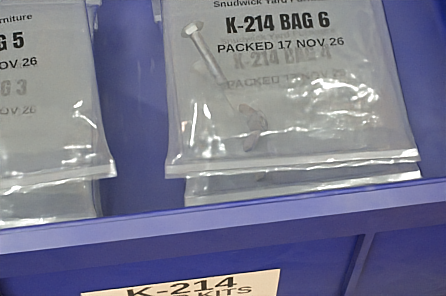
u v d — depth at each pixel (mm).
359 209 350
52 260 352
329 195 354
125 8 609
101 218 349
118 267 385
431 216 364
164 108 569
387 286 450
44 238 344
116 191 540
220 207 351
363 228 365
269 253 394
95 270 384
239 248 366
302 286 434
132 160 550
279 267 409
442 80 580
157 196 538
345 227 362
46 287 393
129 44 594
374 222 361
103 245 346
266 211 350
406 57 589
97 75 582
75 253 349
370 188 355
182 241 352
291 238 364
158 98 573
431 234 400
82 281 393
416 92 576
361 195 353
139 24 602
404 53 591
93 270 384
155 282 405
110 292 407
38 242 343
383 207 351
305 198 353
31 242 343
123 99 573
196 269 398
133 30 600
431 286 459
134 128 562
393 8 610
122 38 597
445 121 565
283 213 349
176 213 350
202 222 347
